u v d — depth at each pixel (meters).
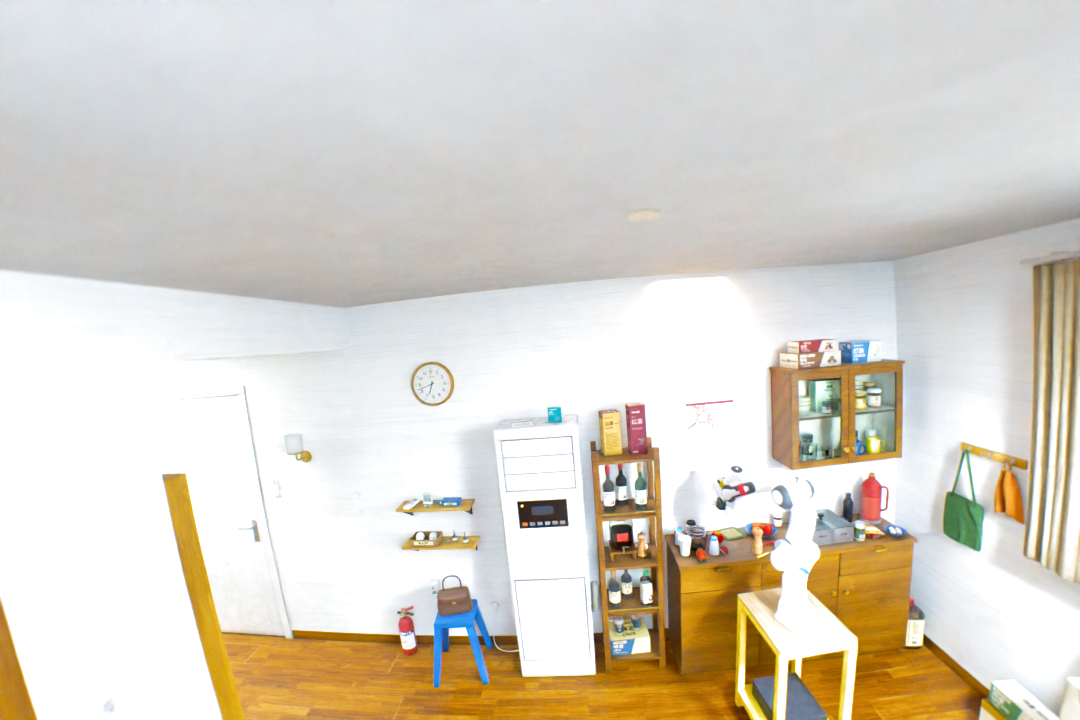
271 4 0.322
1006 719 1.580
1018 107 0.569
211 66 0.384
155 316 1.351
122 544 1.160
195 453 2.915
